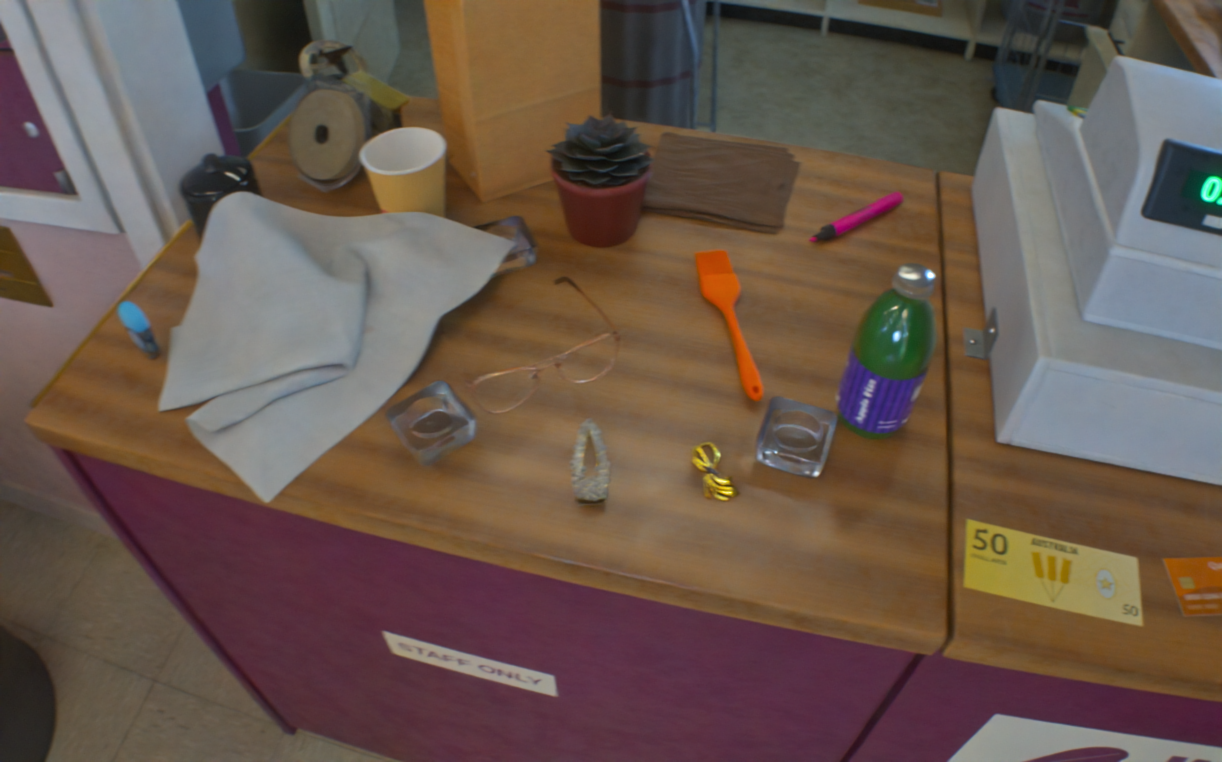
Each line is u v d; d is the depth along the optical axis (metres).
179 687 1.470
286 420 0.717
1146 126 0.560
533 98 0.886
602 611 0.734
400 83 3.005
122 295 0.841
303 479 0.685
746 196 0.949
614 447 0.712
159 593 1.603
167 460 0.697
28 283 1.070
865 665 0.698
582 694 0.895
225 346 0.783
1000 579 0.625
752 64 3.116
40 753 1.343
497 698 0.973
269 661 1.117
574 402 0.745
